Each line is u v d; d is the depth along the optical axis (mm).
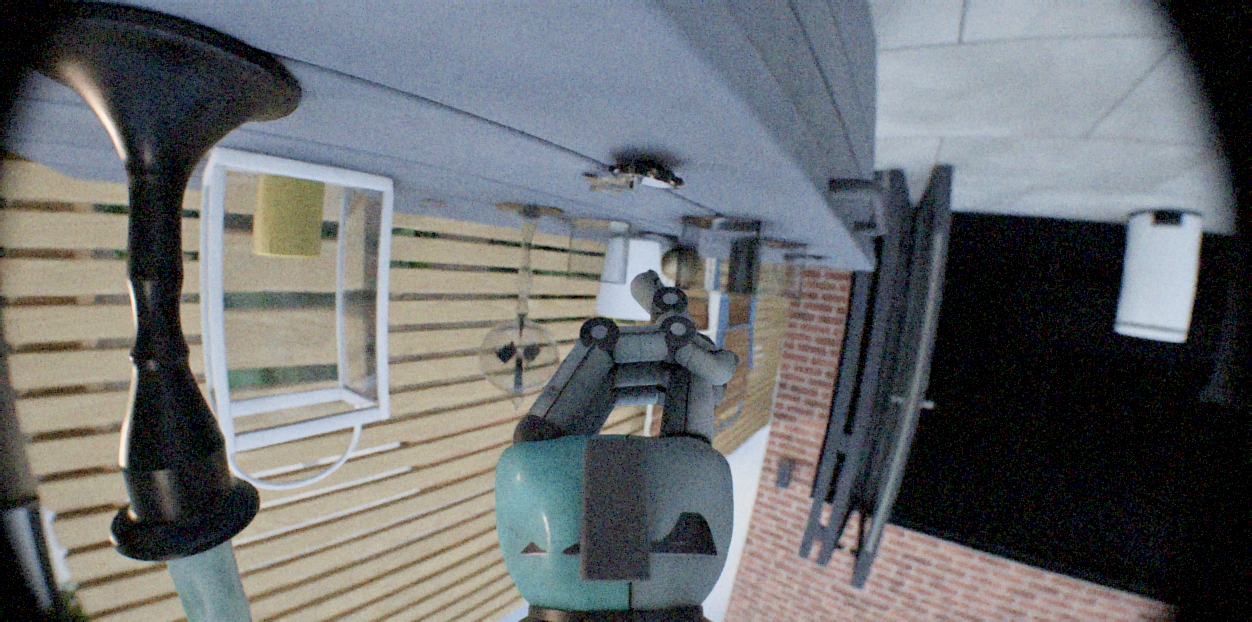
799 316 2572
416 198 394
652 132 164
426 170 262
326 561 578
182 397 107
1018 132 917
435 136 185
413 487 707
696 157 193
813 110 278
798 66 237
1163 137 642
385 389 311
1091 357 4633
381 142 195
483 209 459
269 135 176
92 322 314
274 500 508
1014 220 1836
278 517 514
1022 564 1650
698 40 98
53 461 281
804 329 2553
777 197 256
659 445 112
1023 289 2911
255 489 137
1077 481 3182
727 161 192
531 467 104
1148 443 3359
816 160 218
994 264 3626
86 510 316
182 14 67
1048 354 5114
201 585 109
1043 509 2722
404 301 652
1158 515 2304
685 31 92
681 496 102
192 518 104
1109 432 4246
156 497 96
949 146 1155
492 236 772
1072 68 573
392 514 675
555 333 950
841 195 256
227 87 94
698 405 139
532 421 118
